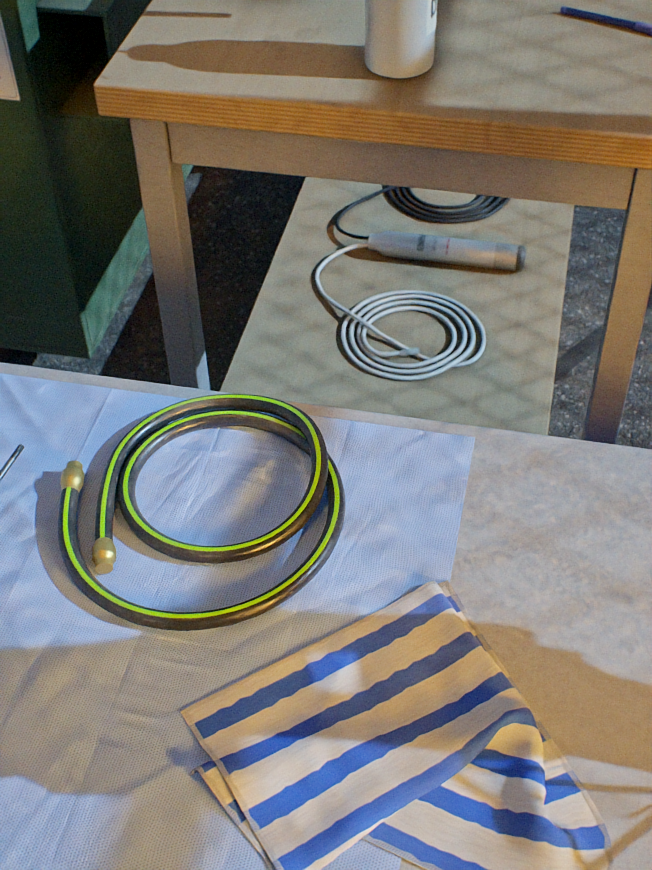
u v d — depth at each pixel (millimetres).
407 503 821
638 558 786
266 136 1258
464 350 1823
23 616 757
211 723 699
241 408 881
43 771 680
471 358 1802
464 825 654
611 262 2252
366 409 1734
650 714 703
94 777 677
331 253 2002
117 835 652
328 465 831
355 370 1794
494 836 649
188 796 668
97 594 755
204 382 1567
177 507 821
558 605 760
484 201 2104
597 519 810
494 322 1869
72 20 1691
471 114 1186
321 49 1285
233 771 667
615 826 654
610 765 680
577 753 685
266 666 728
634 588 768
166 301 1450
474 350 1823
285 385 1772
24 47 1555
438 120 1186
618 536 799
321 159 1265
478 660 722
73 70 1718
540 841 636
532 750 676
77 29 1712
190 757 685
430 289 1930
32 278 1840
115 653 736
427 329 1859
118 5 1592
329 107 1201
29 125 1634
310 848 640
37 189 1712
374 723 695
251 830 652
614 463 847
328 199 2114
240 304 2176
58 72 1669
